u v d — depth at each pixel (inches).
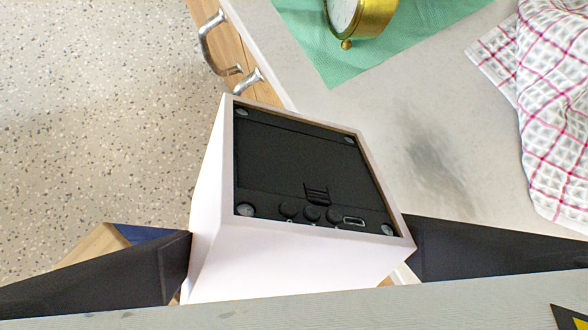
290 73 10.81
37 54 46.03
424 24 11.34
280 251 3.48
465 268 2.90
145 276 3.38
